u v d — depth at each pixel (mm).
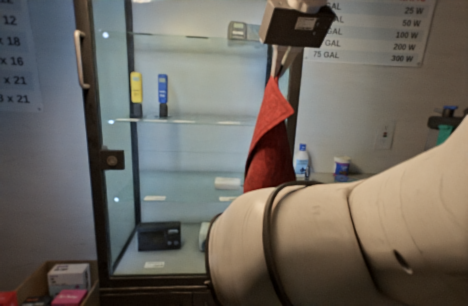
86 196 1180
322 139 1203
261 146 590
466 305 118
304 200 169
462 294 113
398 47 1125
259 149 593
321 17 474
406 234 126
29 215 1181
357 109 1182
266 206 157
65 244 1227
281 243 146
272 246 146
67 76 1055
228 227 188
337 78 1141
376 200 149
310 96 1151
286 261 142
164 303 851
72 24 1013
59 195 1169
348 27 1089
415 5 1090
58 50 1031
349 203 176
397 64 1142
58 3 994
